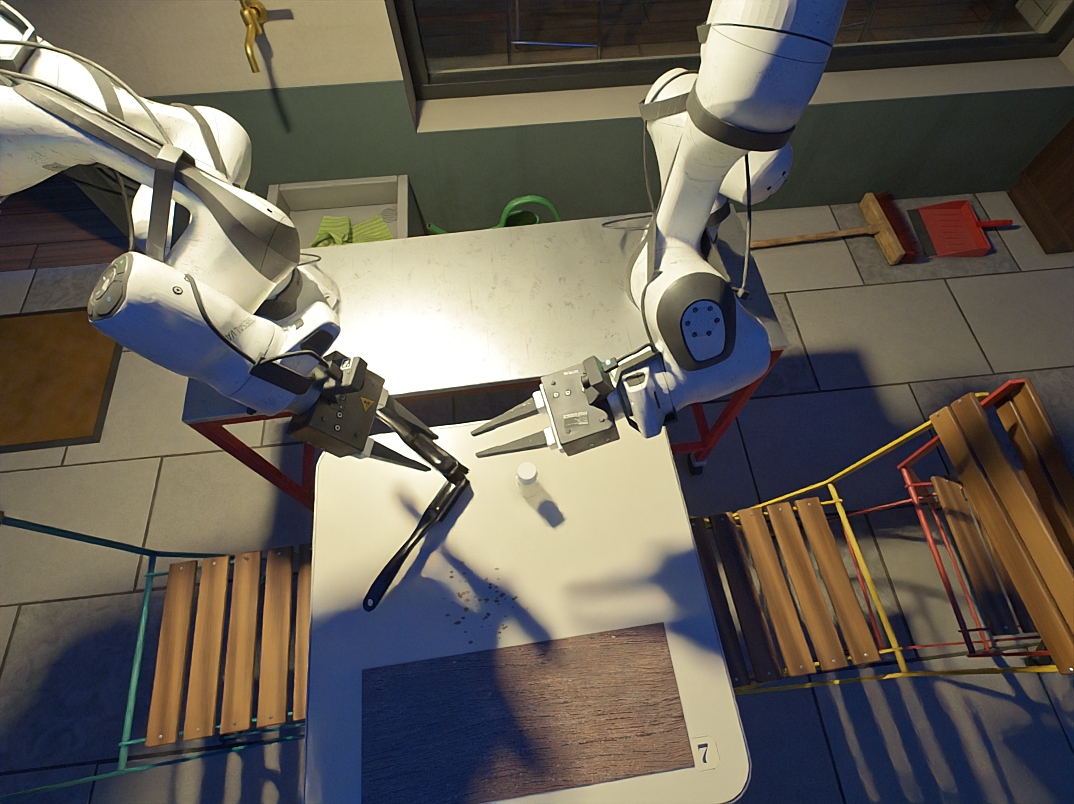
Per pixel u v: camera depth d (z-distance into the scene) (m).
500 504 0.910
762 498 1.679
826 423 1.789
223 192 0.544
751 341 0.636
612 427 0.656
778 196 2.135
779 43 0.464
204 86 1.531
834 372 1.872
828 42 0.477
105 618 1.523
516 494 0.918
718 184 0.638
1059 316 1.976
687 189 0.637
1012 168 2.139
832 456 1.739
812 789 1.357
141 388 1.837
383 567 0.866
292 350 0.549
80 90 0.645
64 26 1.365
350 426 0.615
